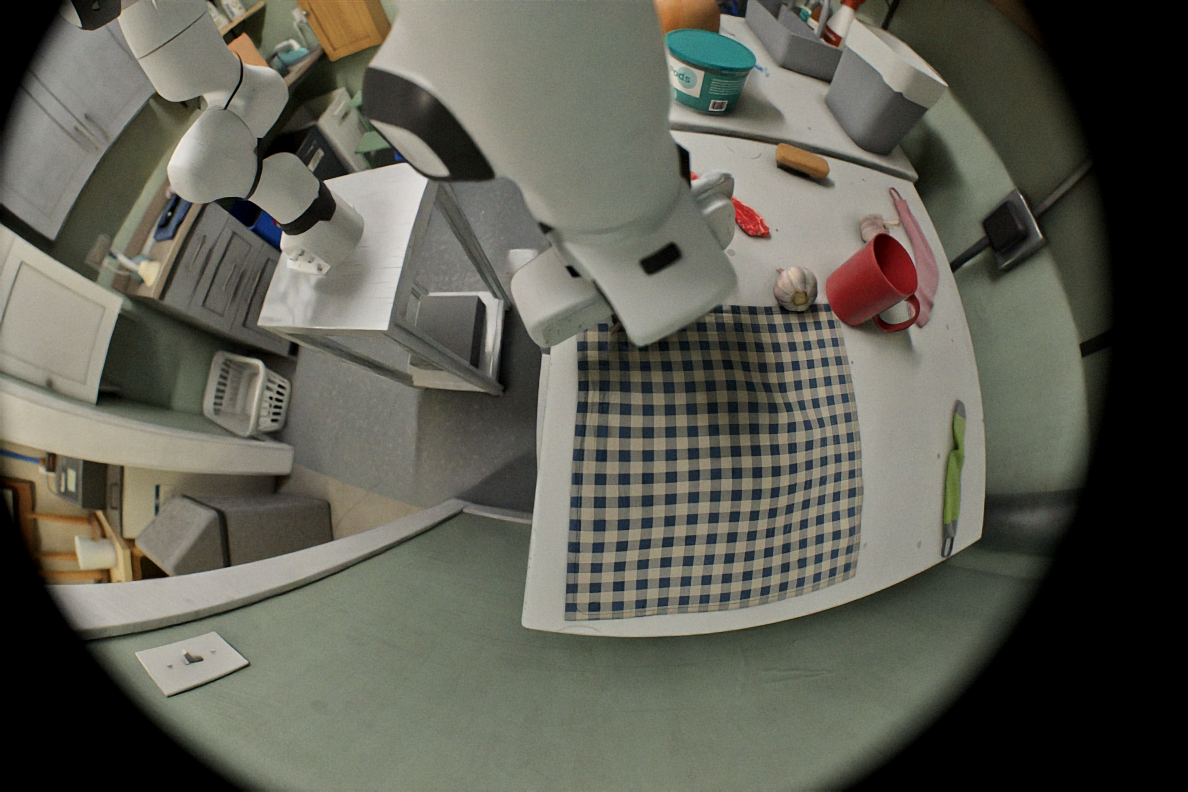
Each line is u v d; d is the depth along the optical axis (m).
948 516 0.168
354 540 0.545
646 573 0.247
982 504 0.152
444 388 1.230
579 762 0.110
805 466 0.260
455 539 0.748
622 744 0.130
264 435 1.337
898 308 0.302
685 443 0.293
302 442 1.317
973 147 0.254
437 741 0.121
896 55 0.231
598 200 0.135
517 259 1.548
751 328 0.326
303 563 0.372
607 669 0.266
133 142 0.638
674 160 0.139
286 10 1.028
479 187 1.771
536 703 0.198
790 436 0.274
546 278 0.240
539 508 0.287
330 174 1.662
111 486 0.392
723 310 0.339
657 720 0.160
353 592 0.363
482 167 0.144
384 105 0.123
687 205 0.154
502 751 0.121
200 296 0.893
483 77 0.083
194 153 0.249
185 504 0.592
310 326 0.544
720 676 0.215
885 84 0.284
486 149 0.131
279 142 1.531
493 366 1.224
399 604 0.372
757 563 0.230
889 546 0.192
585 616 0.234
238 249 1.079
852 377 0.285
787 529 0.238
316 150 1.501
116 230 0.657
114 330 0.681
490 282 1.180
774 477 0.263
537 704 0.197
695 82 0.413
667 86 0.099
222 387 1.307
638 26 0.073
